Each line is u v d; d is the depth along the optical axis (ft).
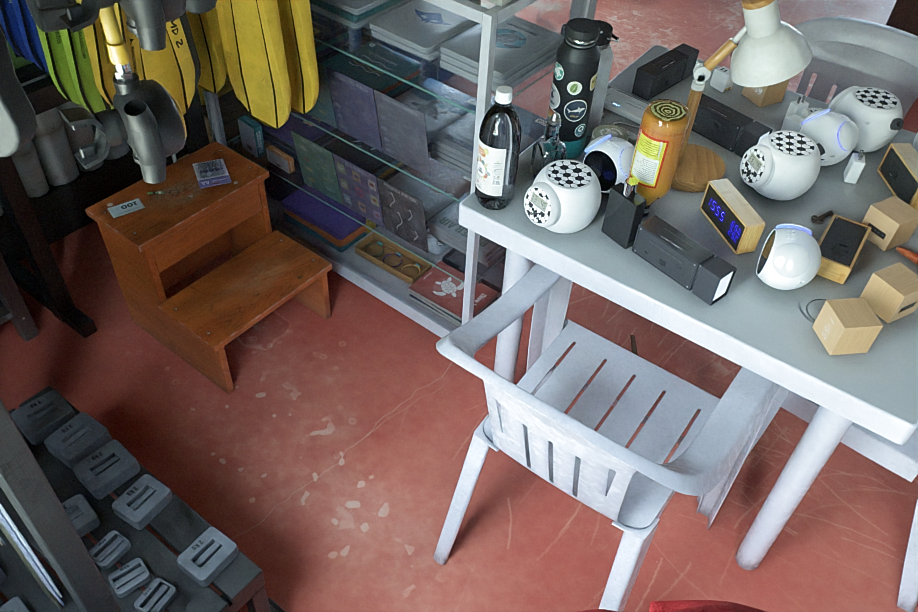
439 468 6.762
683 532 6.444
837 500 6.719
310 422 7.038
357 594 5.972
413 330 7.856
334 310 8.002
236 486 6.565
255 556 6.149
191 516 5.276
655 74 6.359
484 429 5.411
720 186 5.329
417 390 7.336
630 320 8.077
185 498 6.471
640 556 5.052
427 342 7.754
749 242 5.161
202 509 6.409
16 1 5.470
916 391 4.476
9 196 6.690
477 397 7.308
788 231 4.830
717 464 4.277
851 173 5.770
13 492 3.146
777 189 5.519
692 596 6.075
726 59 11.932
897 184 5.699
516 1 5.340
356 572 6.090
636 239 5.115
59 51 5.602
